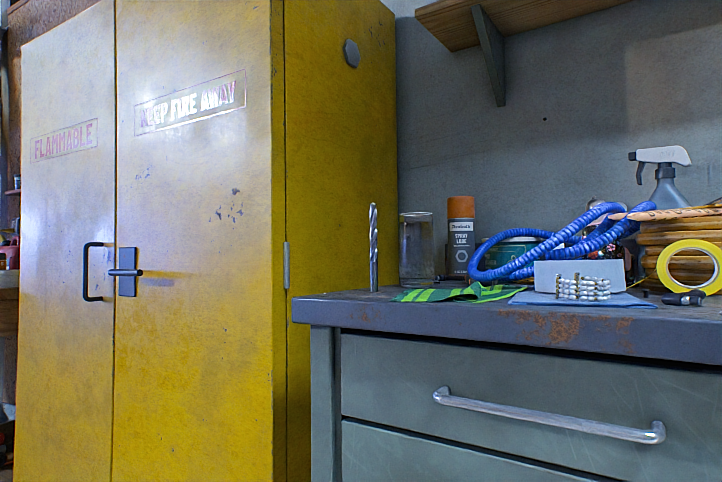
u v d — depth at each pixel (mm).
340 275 1039
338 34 1064
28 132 1446
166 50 1059
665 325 432
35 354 1380
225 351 923
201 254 973
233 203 922
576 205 1042
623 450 470
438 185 1231
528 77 1109
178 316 1011
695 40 934
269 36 877
